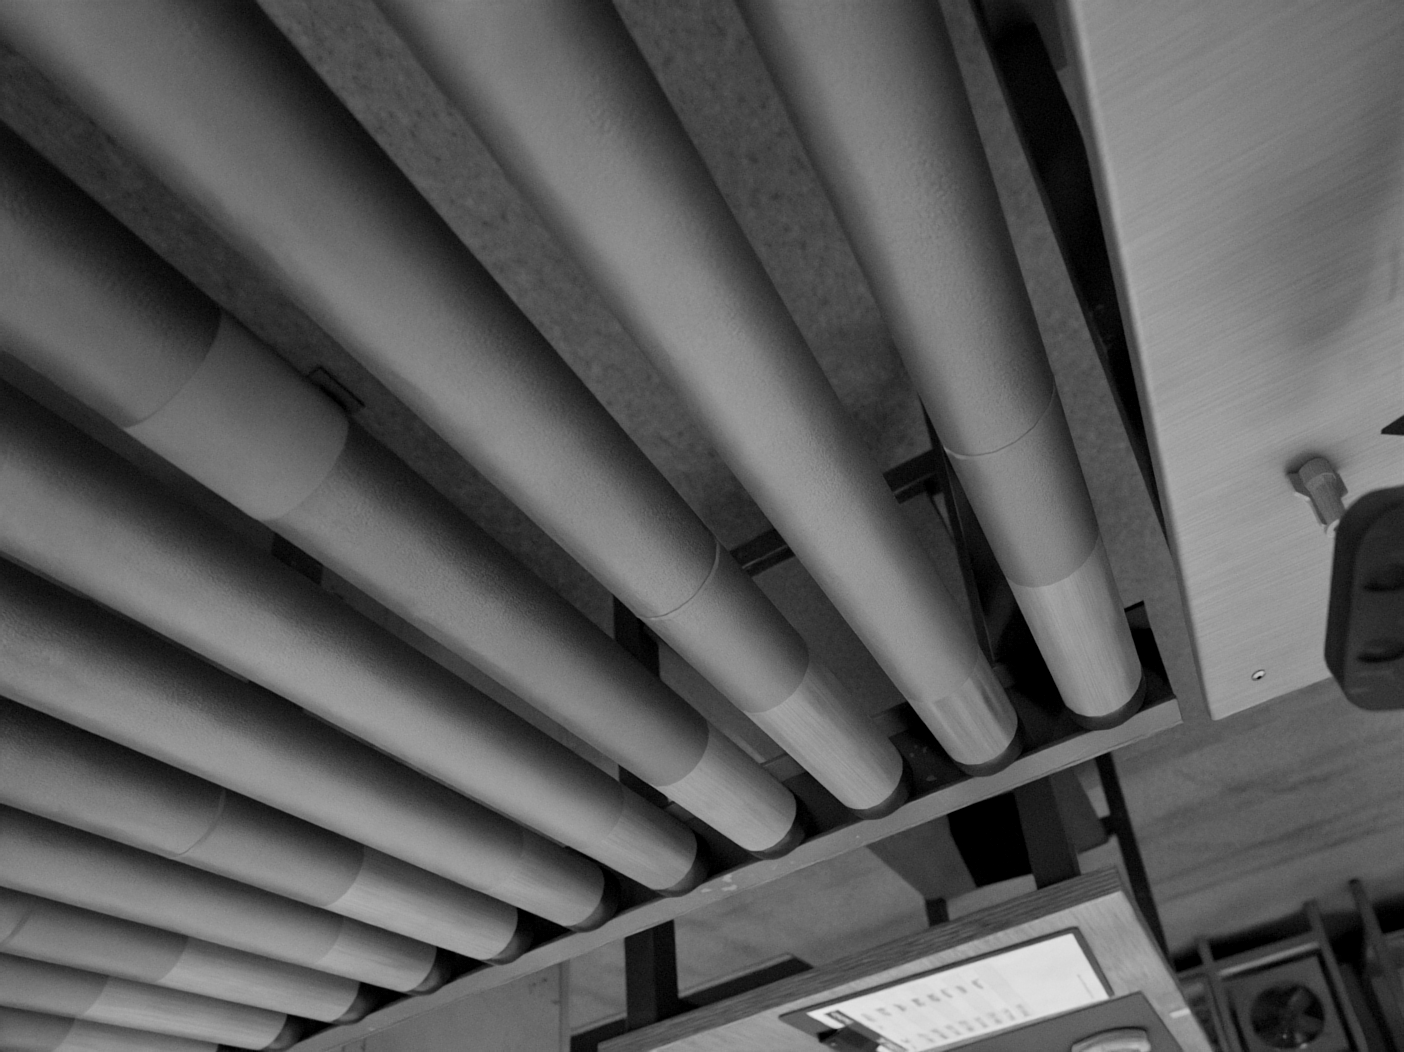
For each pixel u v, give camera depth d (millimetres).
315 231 215
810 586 1076
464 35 189
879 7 199
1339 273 274
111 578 284
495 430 266
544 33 193
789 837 519
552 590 357
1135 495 1346
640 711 401
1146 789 2173
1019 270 272
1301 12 214
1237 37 216
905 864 1775
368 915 497
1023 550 352
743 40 794
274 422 259
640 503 307
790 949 2616
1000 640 525
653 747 417
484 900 553
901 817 529
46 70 185
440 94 787
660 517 316
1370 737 2160
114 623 332
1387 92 232
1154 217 249
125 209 815
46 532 268
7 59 717
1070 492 337
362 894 484
